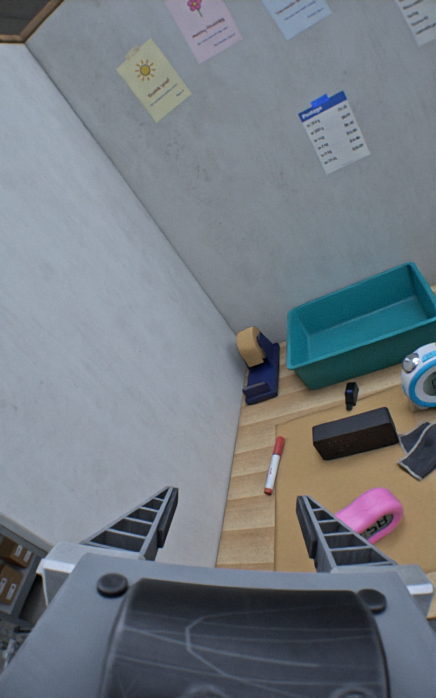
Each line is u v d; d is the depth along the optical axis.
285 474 0.722
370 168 0.740
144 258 0.816
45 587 0.083
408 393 0.607
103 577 0.064
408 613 0.056
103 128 0.784
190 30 0.628
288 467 0.731
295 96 0.679
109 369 0.605
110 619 0.055
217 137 0.760
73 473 0.475
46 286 0.547
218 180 0.821
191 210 0.879
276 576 0.069
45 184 0.614
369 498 0.501
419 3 0.514
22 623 1.642
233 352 1.048
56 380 0.506
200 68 0.674
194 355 0.857
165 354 0.759
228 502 0.748
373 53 0.596
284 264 0.926
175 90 0.709
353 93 0.652
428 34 0.546
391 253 0.851
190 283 0.967
